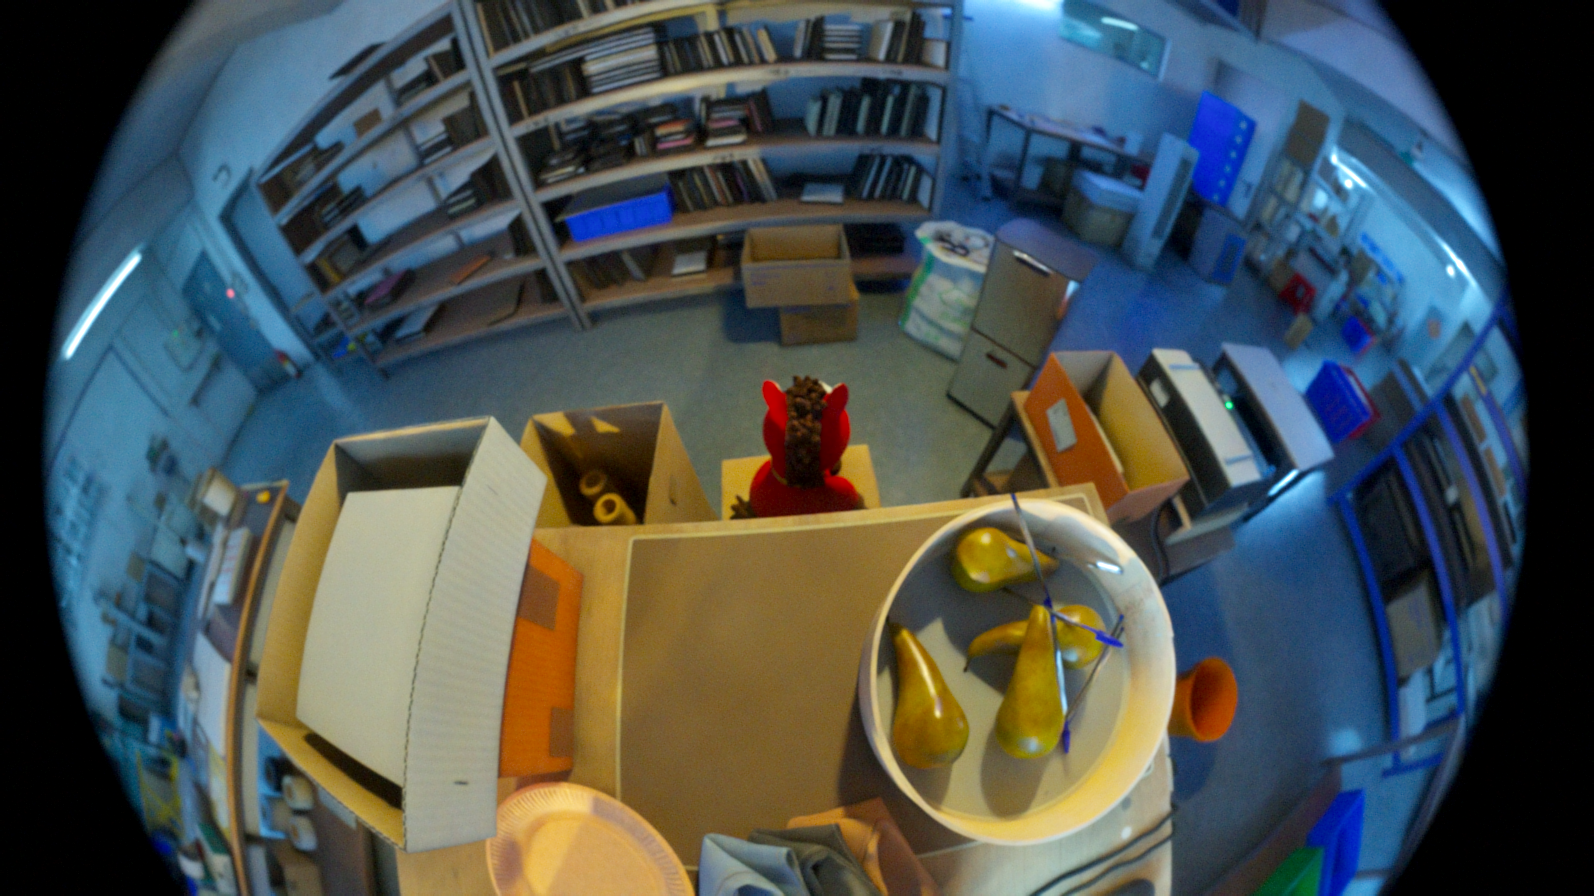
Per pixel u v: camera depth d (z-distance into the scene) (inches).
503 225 84.06
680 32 54.24
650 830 10.11
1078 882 7.47
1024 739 9.52
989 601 14.13
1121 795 7.38
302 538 8.02
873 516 17.16
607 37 38.95
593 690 13.53
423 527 8.77
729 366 71.22
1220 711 25.32
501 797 10.59
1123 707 10.85
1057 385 30.98
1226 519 25.40
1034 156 112.90
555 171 53.66
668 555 16.58
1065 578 14.21
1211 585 41.49
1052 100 93.01
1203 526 25.20
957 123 103.90
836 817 10.40
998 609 13.91
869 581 15.52
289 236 40.41
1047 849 8.73
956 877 8.81
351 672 6.24
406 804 4.08
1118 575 12.88
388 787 5.75
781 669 13.85
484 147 44.99
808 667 13.84
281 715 4.96
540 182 54.65
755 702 13.21
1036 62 82.55
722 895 7.55
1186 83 67.49
